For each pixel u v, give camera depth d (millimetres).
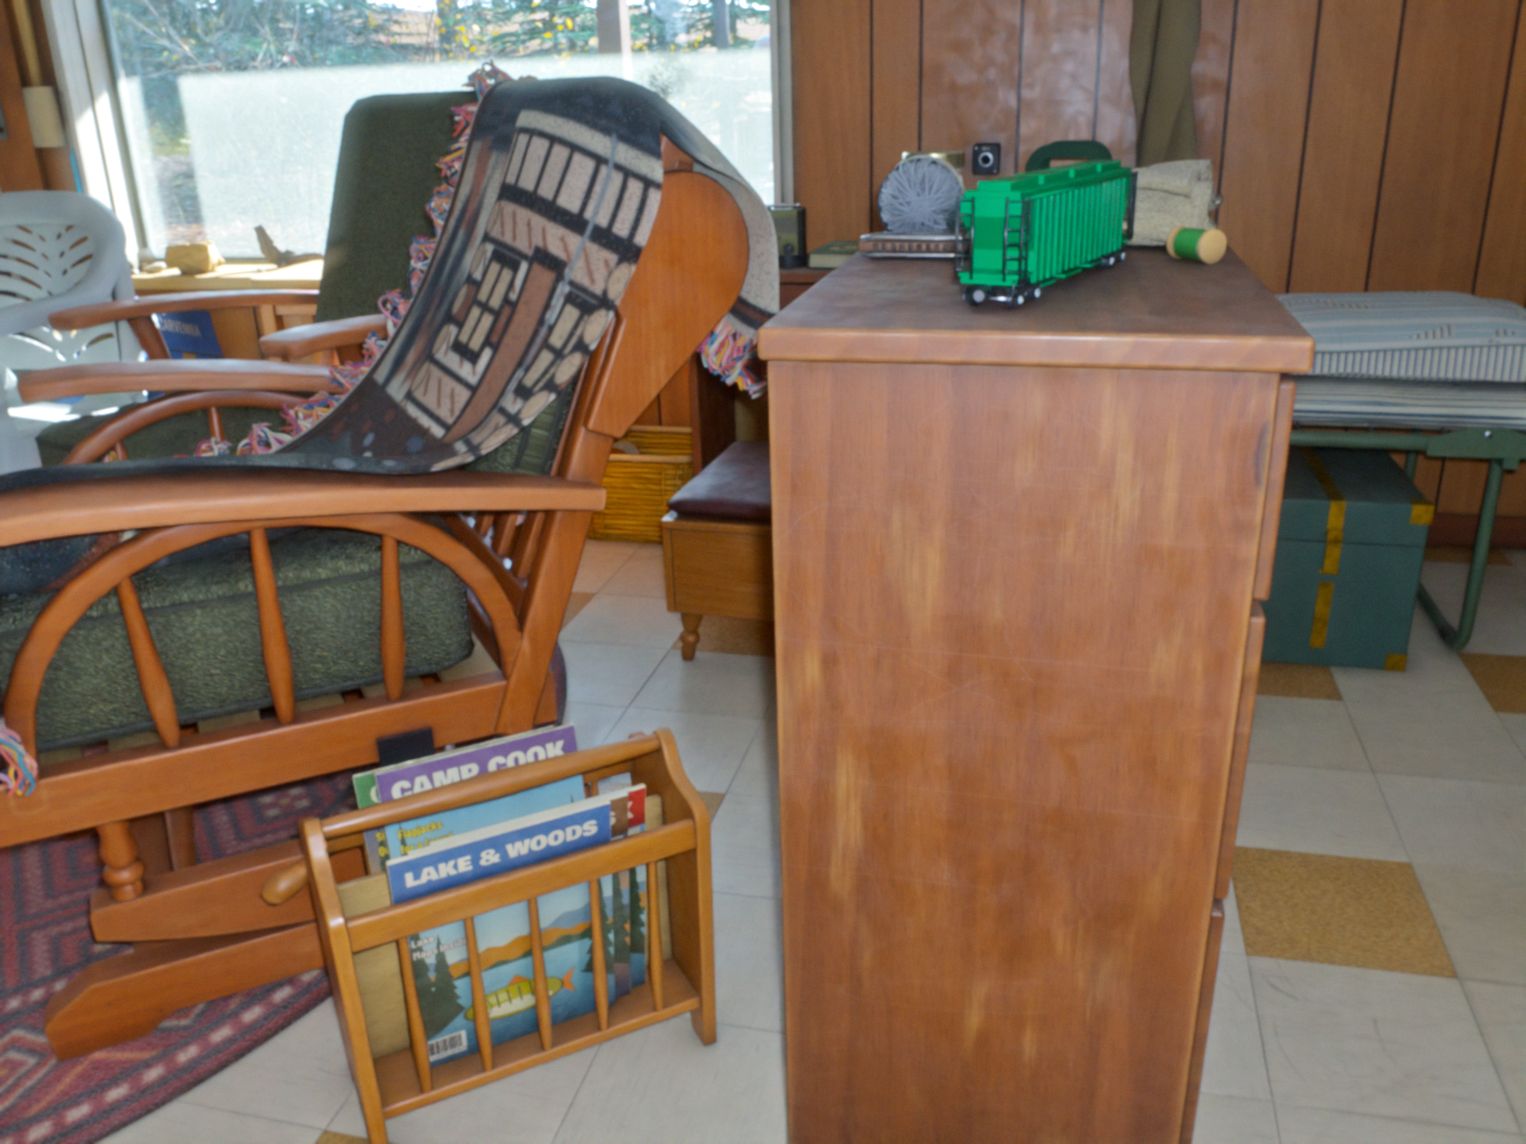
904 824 921
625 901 1217
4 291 3241
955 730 882
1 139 3049
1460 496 2572
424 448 1334
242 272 3021
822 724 906
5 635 1153
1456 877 1529
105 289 2232
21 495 1079
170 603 1219
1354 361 2036
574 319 1240
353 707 1321
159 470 1140
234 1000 1378
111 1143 1192
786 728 915
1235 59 2377
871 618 866
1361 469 2146
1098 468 790
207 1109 1232
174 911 1296
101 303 2165
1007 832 903
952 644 859
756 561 2057
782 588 874
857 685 888
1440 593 2369
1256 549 785
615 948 1243
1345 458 2210
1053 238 859
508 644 1359
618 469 2696
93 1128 1204
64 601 1120
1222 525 784
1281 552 2039
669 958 1336
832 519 846
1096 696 847
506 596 1336
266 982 1369
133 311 2140
